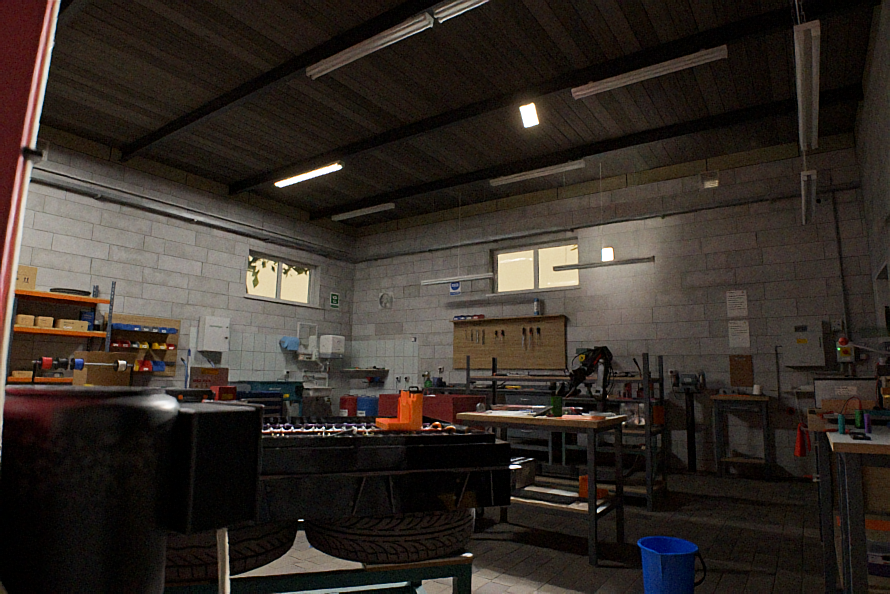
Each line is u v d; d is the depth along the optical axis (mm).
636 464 4292
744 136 5707
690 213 6359
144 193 6499
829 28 3858
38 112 394
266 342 7849
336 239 9202
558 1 3700
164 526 498
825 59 4249
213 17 3895
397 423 1814
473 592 2510
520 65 4501
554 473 4826
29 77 377
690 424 5812
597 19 3881
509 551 3122
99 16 3853
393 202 8181
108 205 6132
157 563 480
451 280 7536
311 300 8812
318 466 1406
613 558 3001
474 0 3432
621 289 6722
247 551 1453
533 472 3696
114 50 4286
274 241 8068
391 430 1792
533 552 3109
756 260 5877
